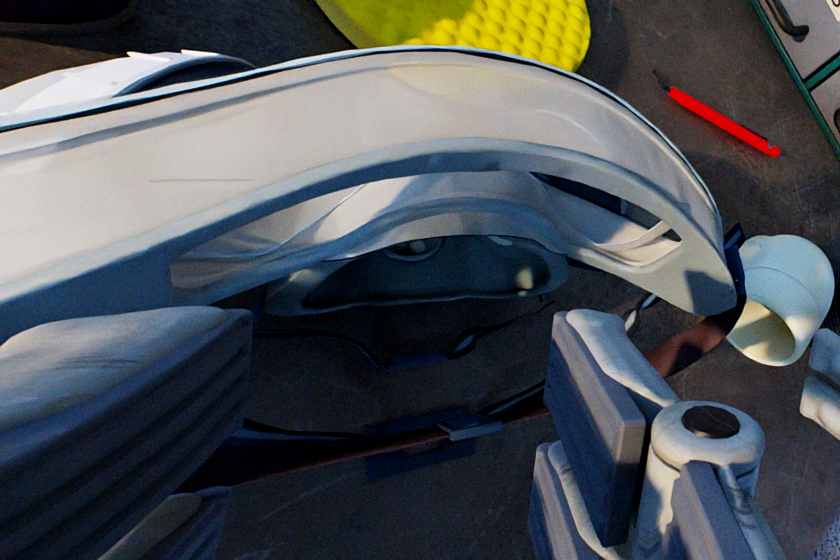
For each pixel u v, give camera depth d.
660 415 0.077
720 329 0.233
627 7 0.445
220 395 0.085
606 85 0.403
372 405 0.251
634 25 0.443
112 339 0.076
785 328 0.358
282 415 0.233
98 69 0.177
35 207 0.115
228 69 0.193
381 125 0.141
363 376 0.253
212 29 0.267
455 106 0.153
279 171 0.205
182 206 0.119
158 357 0.074
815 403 0.300
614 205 0.274
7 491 0.057
